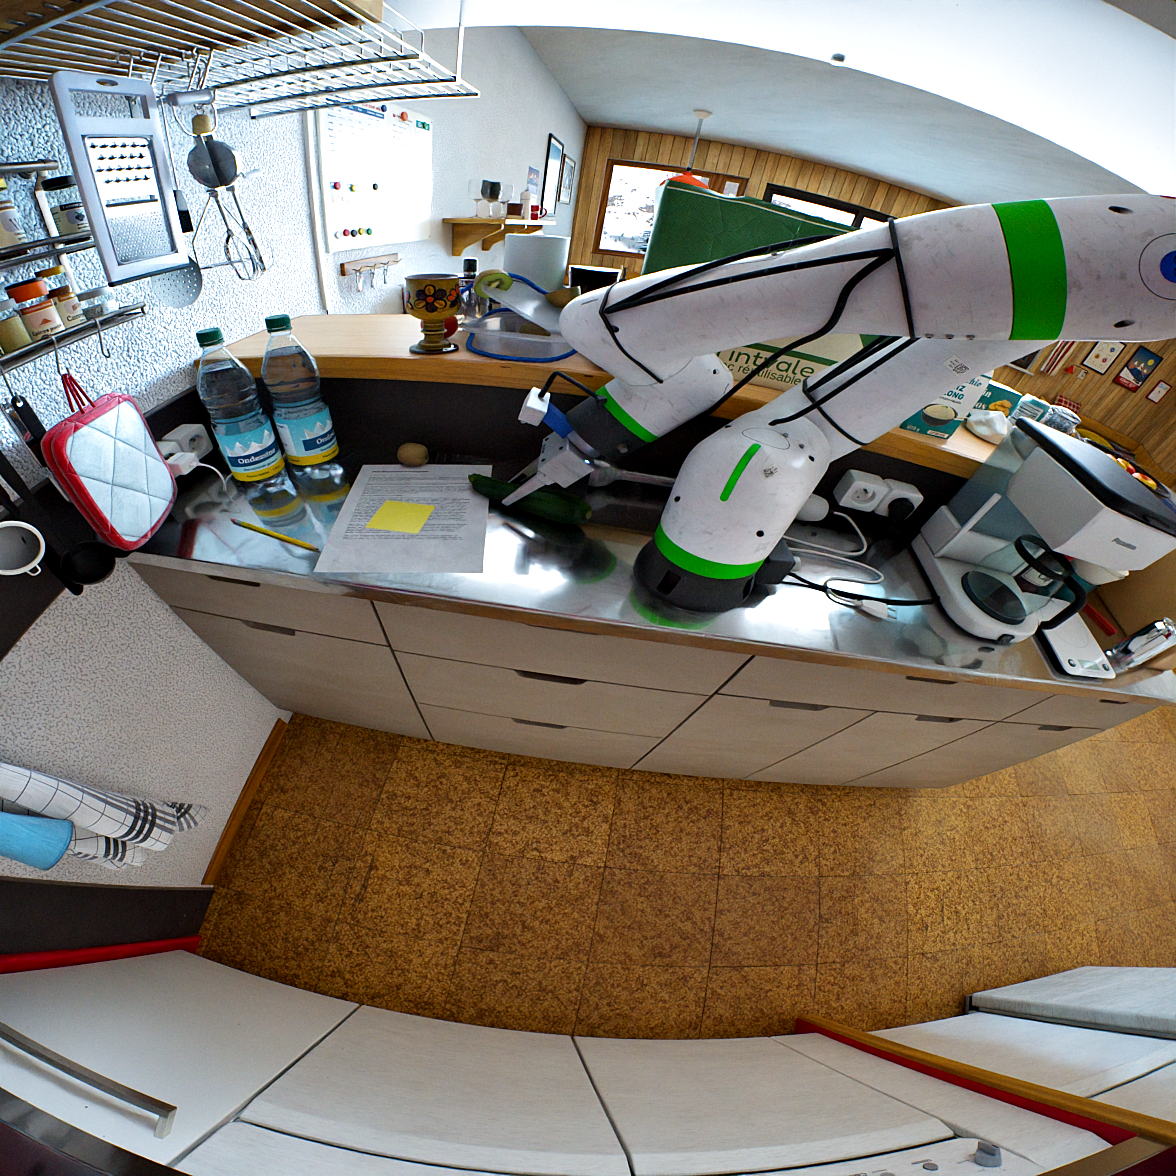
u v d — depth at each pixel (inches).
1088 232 5.14
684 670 26.68
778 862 43.93
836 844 45.41
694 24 9.09
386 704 39.39
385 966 33.58
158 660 29.46
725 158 99.01
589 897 40.64
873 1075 17.12
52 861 12.49
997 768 38.81
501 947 36.29
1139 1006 15.13
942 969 33.56
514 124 51.28
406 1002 31.21
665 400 19.50
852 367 17.23
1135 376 119.47
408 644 28.49
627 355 15.92
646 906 40.22
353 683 36.16
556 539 25.73
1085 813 46.83
